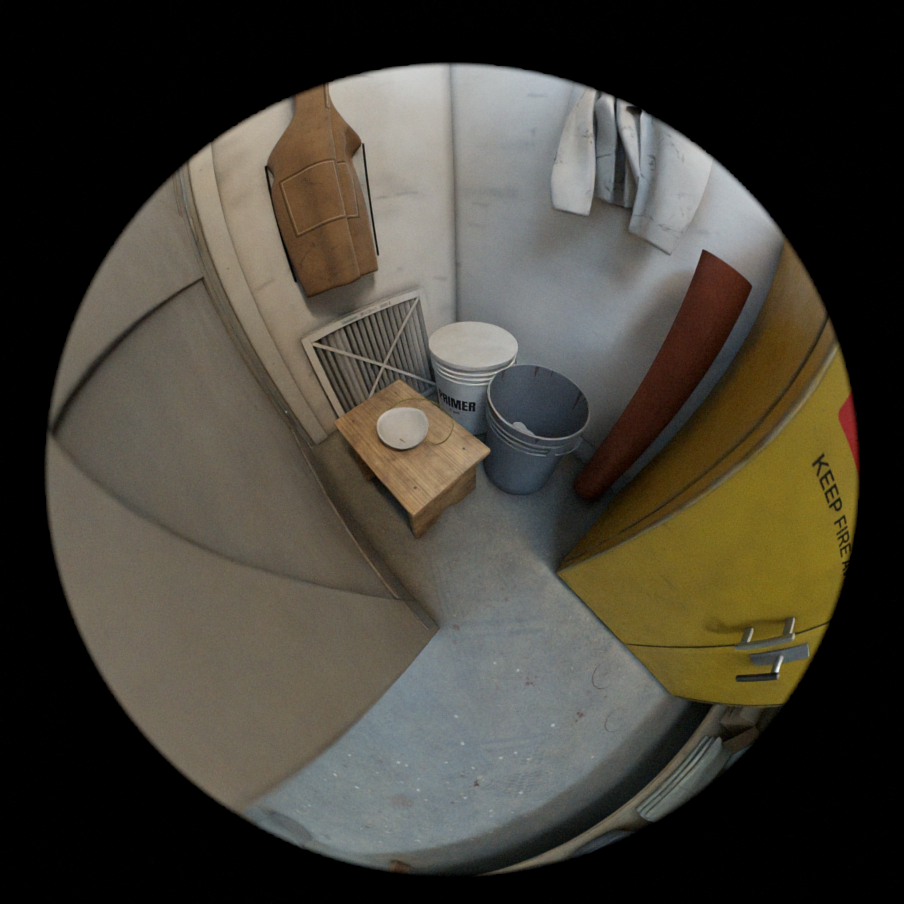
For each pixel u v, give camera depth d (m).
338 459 1.012
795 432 0.068
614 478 0.729
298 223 0.345
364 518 0.883
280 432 0.561
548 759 0.403
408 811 0.266
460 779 0.381
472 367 0.727
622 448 0.617
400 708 0.547
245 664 0.058
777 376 0.092
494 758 0.432
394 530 0.860
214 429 0.179
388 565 0.798
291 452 0.560
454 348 0.778
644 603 0.407
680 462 0.355
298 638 0.111
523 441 0.631
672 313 0.373
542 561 0.791
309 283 0.511
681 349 0.328
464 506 0.900
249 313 0.484
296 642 0.106
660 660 0.421
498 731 0.495
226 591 0.081
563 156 0.180
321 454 1.028
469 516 0.881
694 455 0.298
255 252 0.366
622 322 0.513
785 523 0.094
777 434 0.092
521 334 0.853
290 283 0.521
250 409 0.366
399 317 0.843
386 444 0.672
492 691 0.578
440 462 0.640
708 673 0.242
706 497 0.206
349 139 0.194
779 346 0.085
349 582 0.323
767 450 0.109
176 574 0.053
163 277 0.079
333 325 0.703
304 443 0.888
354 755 0.421
